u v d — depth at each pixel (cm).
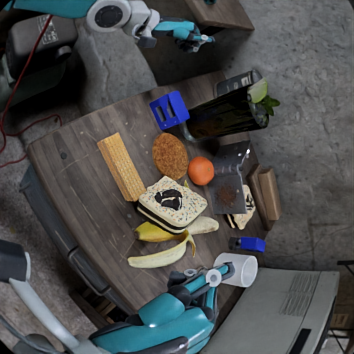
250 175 56.1
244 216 47.5
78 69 95.3
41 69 64.3
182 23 27.2
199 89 47.4
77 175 27.7
